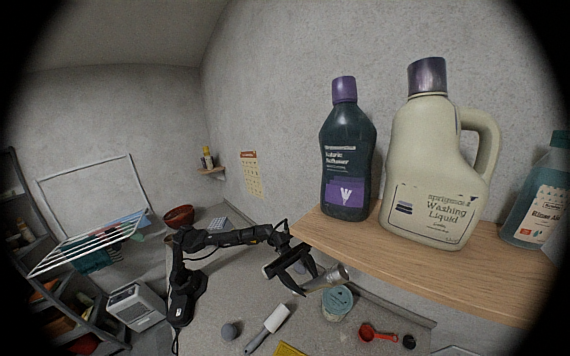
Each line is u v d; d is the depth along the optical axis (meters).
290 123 0.424
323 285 0.230
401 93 0.190
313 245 0.202
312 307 0.394
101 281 0.520
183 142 1.051
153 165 0.884
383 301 0.329
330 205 0.243
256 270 0.588
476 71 0.086
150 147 0.844
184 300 0.372
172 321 0.286
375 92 0.224
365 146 0.176
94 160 0.528
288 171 0.508
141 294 0.636
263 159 0.607
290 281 0.253
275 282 0.519
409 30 0.130
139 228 0.822
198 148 1.169
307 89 0.336
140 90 0.683
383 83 0.206
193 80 0.980
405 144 0.136
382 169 0.268
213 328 0.317
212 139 1.150
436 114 0.099
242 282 0.522
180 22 0.449
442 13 0.079
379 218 0.203
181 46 0.644
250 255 0.688
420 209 0.135
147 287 0.764
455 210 0.100
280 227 0.699
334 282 0.213
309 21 0.244
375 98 0.229
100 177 0.573
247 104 0.566
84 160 0.471
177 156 1.031
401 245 0.150
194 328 0.305
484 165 0.078
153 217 0.916
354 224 0.219
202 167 1.230
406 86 0.179
